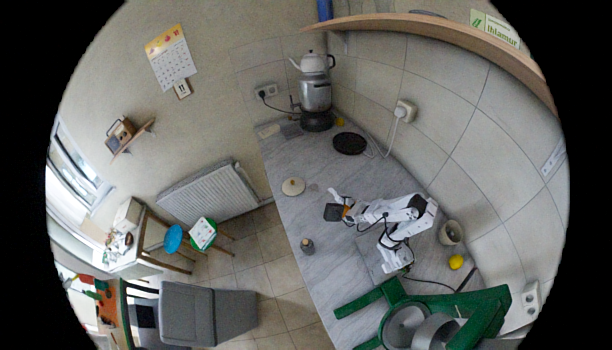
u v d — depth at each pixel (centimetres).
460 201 35.9
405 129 51.3
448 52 17.8
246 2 31.3
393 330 17.8
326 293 36.6
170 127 65.2
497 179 19.9
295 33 55.3
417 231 22.2
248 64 61.7
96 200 49.6
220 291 66.8
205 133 81.5
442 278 31.6
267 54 61.0
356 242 43.6
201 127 77.1
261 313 98.5
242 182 112.0
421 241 40.8
